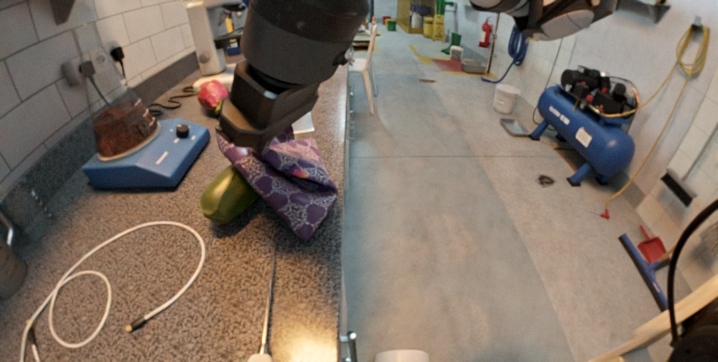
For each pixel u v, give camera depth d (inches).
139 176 14.39
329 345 8.77
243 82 8.09
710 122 32.69
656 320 6.42
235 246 12.17
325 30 6.47
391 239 55.98
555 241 53.20
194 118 23.40
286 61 7.09
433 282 47.80
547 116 79.92
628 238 48.60
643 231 50.17
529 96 113.61
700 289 5.10
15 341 6.03
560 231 55.32
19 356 5.59
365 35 179.42
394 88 122.08
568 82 67.29
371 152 80.83
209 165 17.32
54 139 15.27
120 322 8.51
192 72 36.63
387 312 43.55
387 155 79.56
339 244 12.38
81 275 9.94
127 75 23.94
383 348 38.62
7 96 10.05
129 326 8.23
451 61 164.63
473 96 117.03
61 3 12.54
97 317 8.43
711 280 4.81
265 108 8.45
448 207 62.84
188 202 14.48
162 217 13.49
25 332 6.34
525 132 90.32
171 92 30.39
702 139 35.57
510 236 55.26
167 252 11.66
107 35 19.78
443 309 43.47
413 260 51.79
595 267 46.60
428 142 85.15
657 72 46.50
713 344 3.32
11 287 7.76
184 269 10.99
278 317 9.56
